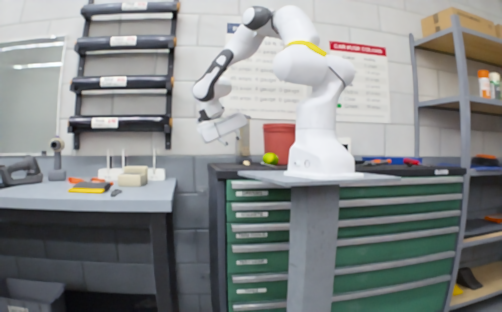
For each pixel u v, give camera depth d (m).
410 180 1.380
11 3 1.498
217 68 1.308
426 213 1.427
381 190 1.388
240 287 1.297
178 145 1.739
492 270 2.029
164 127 1.590
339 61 0.986
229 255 1.283
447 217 1.467
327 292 1.004
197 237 1.777
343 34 1.876
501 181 2.166
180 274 1.768
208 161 1.770
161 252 1.025
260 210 1.297
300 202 0.998
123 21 1.647
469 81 2.067
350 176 0.884
